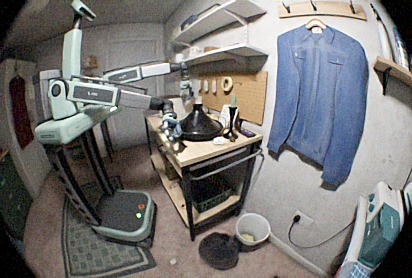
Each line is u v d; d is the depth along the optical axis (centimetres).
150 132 259.8
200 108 74.8
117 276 46.1
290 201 69.3
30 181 67.5
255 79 77.2
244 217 85.8
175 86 197.4
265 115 79.2
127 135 235.6
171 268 64.8
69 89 36.5
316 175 53.8
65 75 44.1
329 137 42.5
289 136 62.3
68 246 48.4
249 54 71.4
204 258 63.9
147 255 72.2
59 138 32.2
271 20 54.9
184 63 80.7
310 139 51.2
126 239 69.8
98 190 130.4
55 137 31.7
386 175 15.8
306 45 40.3
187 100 93.8
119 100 52.7
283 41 49.6
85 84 40.6
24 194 48.1
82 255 48.9
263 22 59.8
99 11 97.1
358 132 29.8
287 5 40.8
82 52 139.2
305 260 49.9
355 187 32.5
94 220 64.2
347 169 35.4
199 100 107.8
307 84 46.6
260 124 81.8
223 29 89.4
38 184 85.2
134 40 181.8
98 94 45.5
